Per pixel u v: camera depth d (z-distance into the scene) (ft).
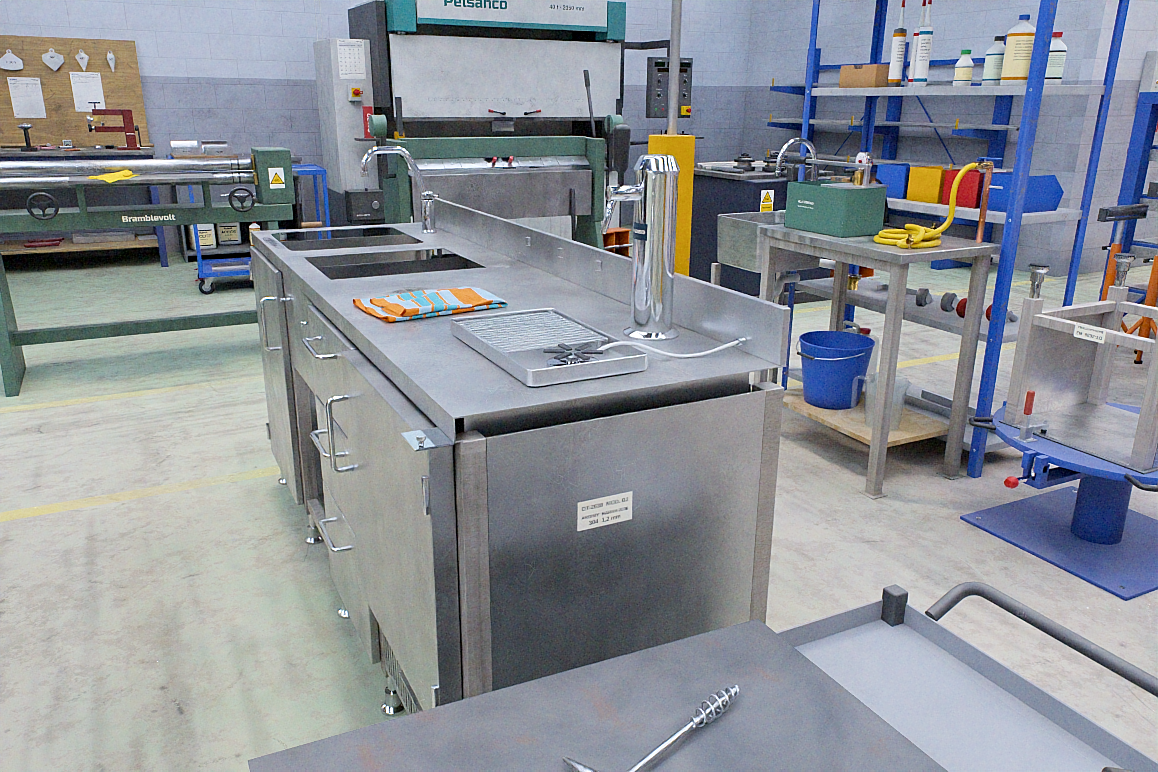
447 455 4.287
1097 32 21.365
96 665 7.201
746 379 5.077
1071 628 7.799
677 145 6.792
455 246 8.878
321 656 7.312
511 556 4.516
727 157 33.518
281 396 9.020
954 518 9.798
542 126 28.628
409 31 22.749
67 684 6.975
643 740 3.645
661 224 5.311
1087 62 21.660
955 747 3.863
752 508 5.193
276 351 8.910
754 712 3.842
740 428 4.982
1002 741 3.904
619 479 4.695
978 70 24.305
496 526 4.427
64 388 13.878
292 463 8.945
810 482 10.675
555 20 24.258
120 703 6.757
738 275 19.465
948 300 11.448
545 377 4.587
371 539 5.656
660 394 4.829
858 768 3.540
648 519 4.859
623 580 4.897
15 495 10.210
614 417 4.572
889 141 26.858
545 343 5.103
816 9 12.154
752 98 32.806
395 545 5.081
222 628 7.691
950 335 17.360
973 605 8.126
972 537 9.379
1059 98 22.386
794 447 11.741
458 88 23.857
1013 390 9.197
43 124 23.459
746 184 18.812
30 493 10.261
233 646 7.443
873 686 4.250
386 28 23.014
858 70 12.144
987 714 4.071
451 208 9.567
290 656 7.311
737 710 3.850
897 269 9.520
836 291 12.151
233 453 11.417
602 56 25.474
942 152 25.669
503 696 3.882
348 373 5.621
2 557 8.860
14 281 21.588
